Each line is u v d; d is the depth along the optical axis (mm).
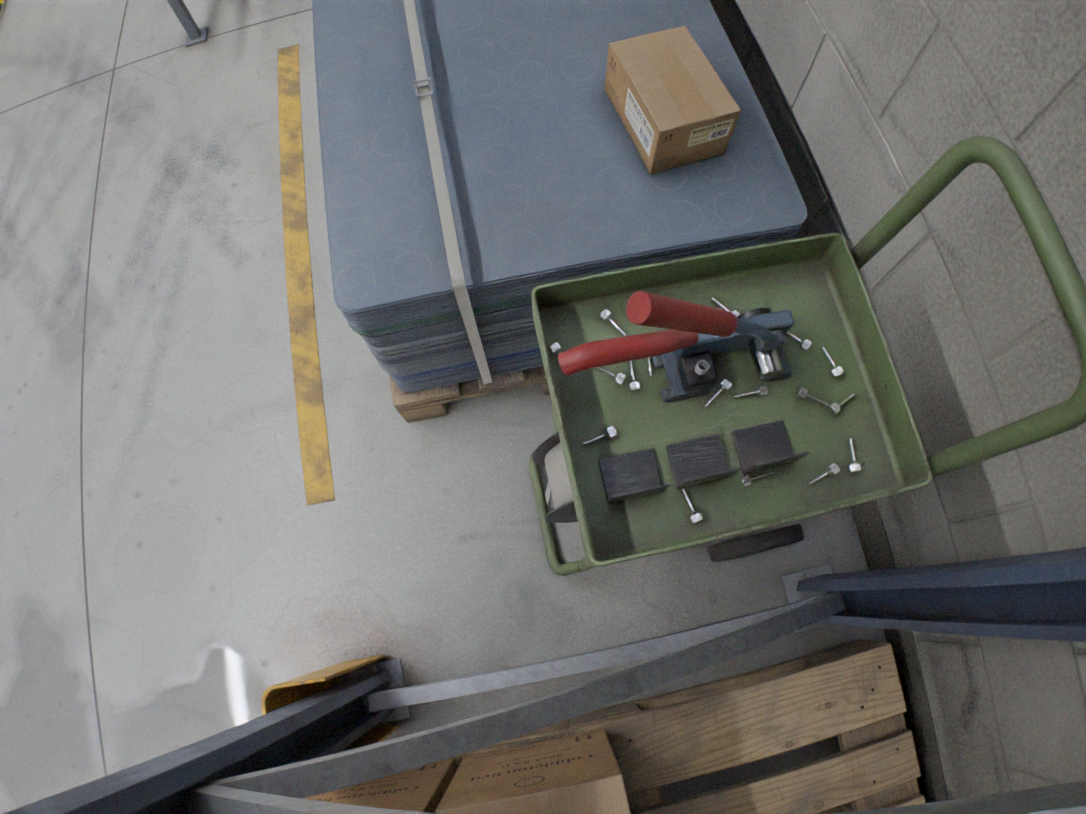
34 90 1891
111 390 1543
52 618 1380
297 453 1478
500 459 1456
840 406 688
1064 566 566
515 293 1014
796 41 1170
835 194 1190
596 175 1007
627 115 996
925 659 1151
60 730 1302
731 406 693
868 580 1022
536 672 1173
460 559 1397
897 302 1068
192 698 1324
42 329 1607
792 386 697
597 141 1026
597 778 852
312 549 1413
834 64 1066
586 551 626
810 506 659
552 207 992
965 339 903
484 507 1427
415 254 978
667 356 699
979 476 924
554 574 1380
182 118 1792
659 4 1117
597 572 1378
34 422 1528
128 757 1285
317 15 1144
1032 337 758
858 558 1360
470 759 1113
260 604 1381
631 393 701
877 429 679
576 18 1111
